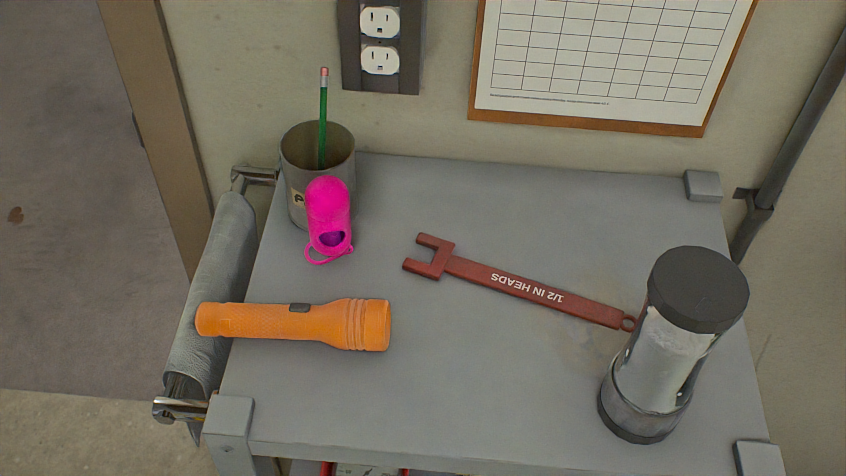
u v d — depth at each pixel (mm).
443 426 640
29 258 1879
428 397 656
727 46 677
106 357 1715
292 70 768
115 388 1668
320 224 693
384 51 675
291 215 772
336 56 751
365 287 726
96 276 1852
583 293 729
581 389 666
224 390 653
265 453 644
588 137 804
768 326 1032
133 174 2066
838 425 1218
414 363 676
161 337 1752
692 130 755
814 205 854
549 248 763
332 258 740
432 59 745
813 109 720
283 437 629
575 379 672
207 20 731
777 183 794
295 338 670
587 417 649
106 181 2047
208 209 921
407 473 952
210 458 1576
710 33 668
